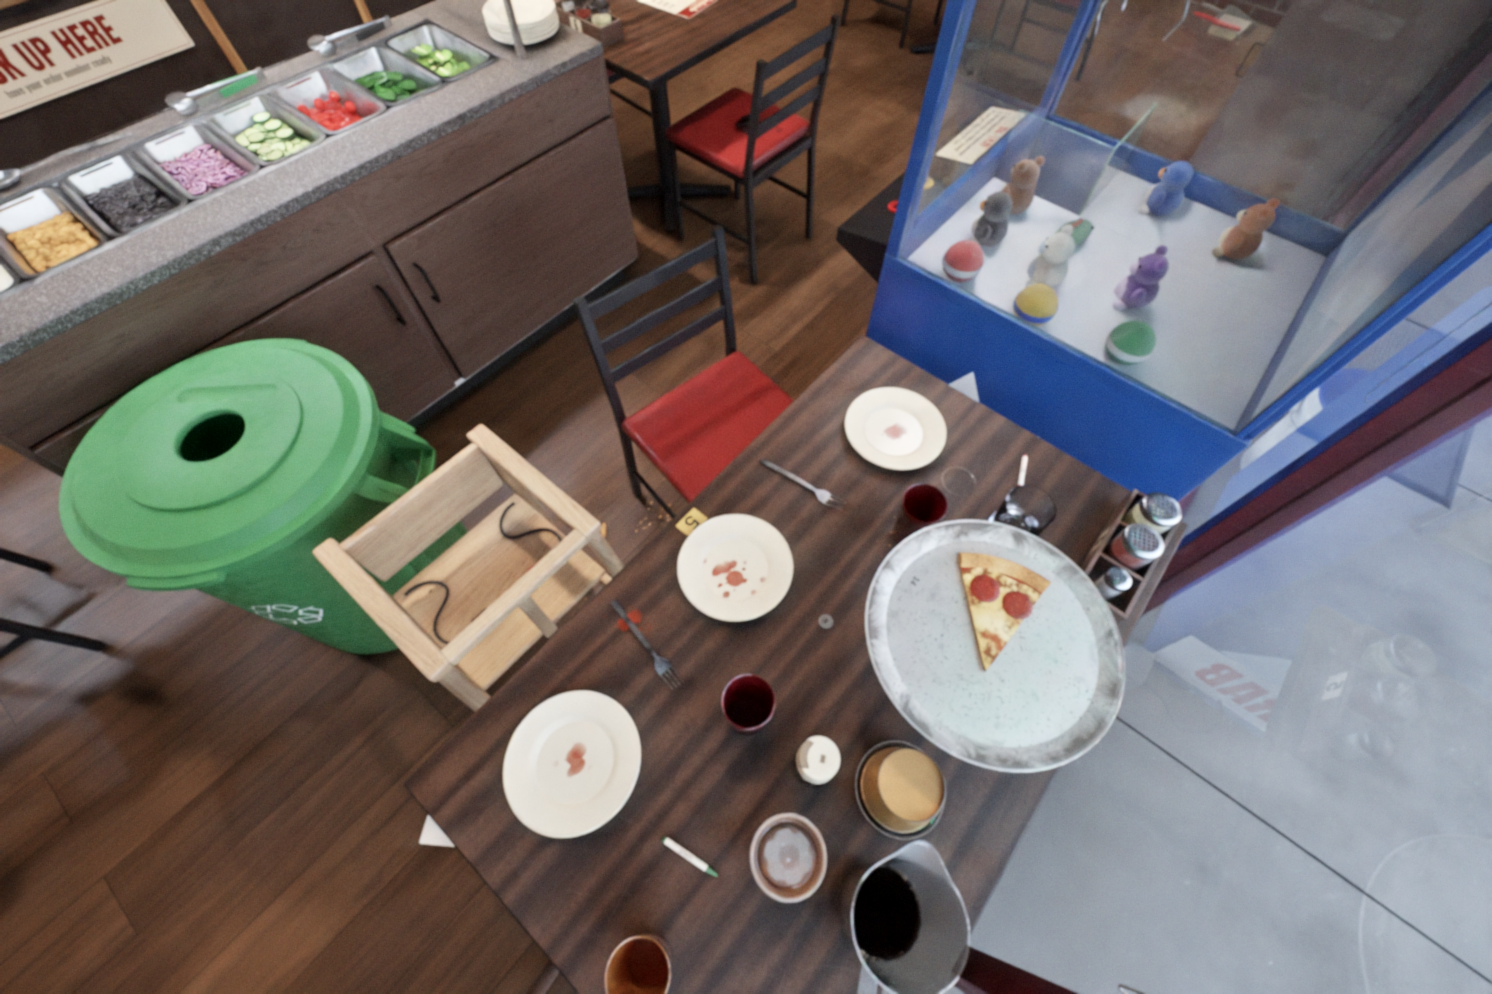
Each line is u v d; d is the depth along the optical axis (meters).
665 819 0.902
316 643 1.776
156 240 1.351
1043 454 1.235
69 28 2.166
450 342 1.978
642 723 0.968
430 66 1.835
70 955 1.410
